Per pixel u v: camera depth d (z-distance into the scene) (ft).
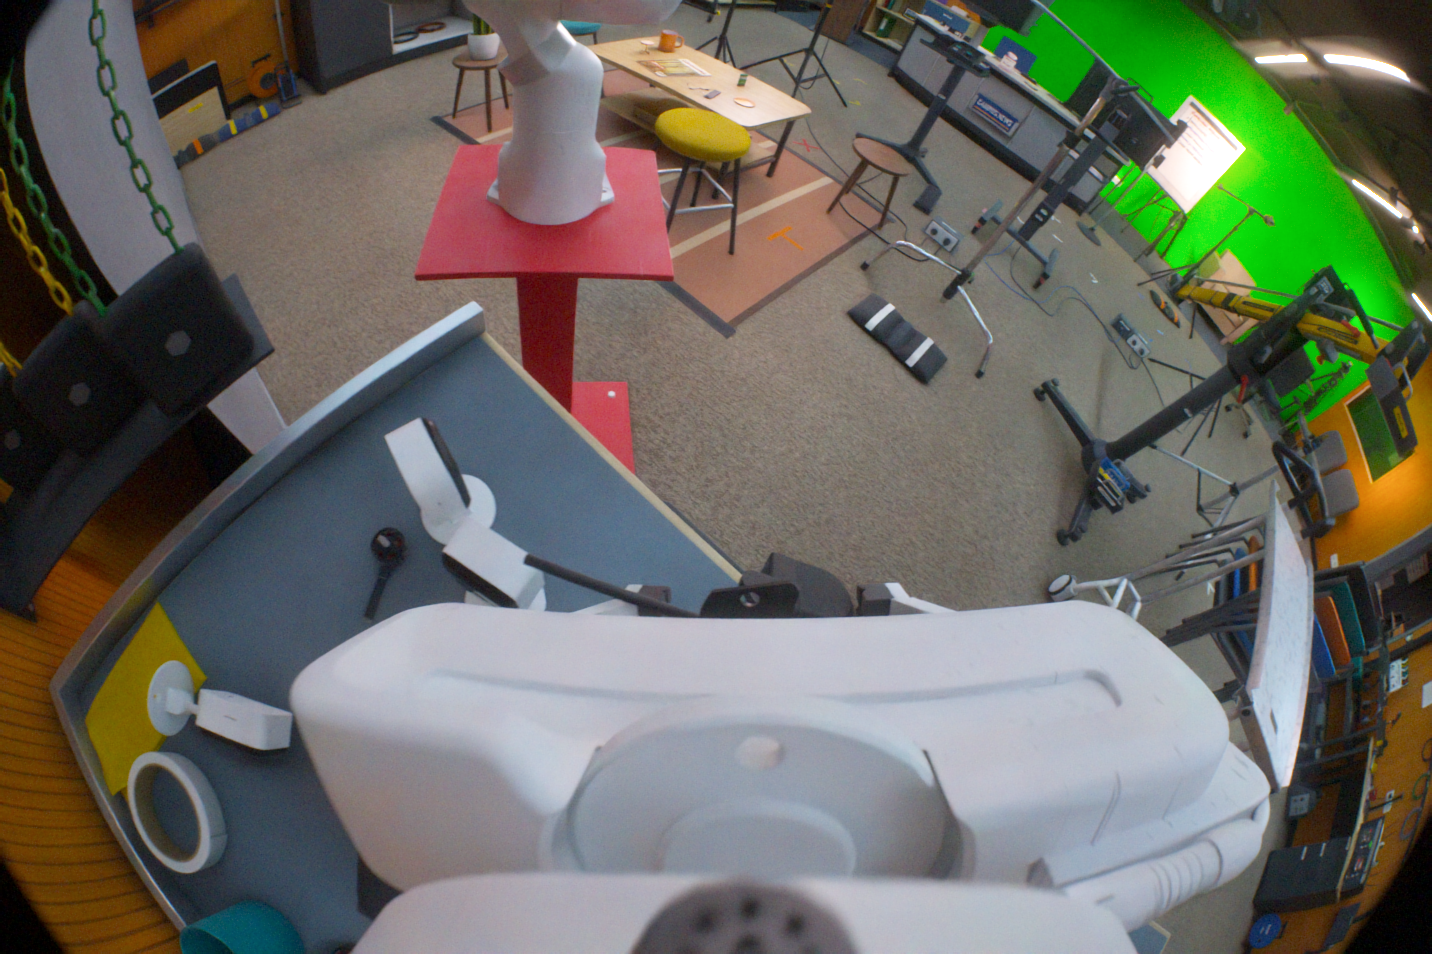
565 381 3.347
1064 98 12.798
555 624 0.403
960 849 0.201
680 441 4.893
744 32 11.649
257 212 4.957
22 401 0.491
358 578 1.072
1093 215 12.445
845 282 6.615
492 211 2.067
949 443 5.761
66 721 0.501
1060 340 7.703
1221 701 4.002
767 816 0.204
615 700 0.307
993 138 11.110
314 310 4.547
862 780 0.204
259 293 4.454
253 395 3.071
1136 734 0.189
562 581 1.206
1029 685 0.275
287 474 1.130
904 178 8.836
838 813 0.209
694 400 5.138
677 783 0.215
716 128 4.796
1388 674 3.228
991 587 5.014
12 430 0.526
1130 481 5.943
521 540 1.225
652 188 2.378
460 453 1.281
